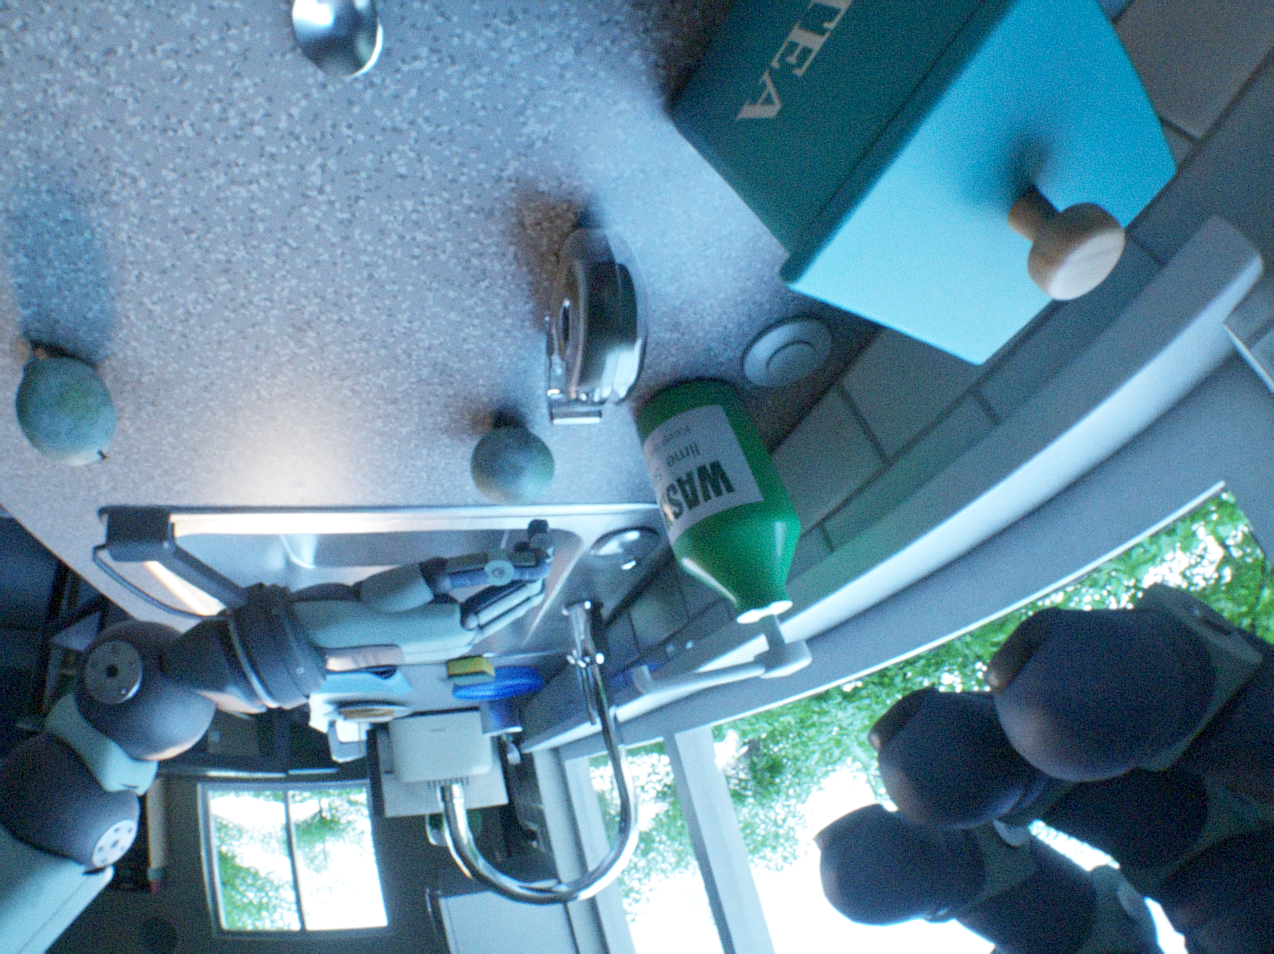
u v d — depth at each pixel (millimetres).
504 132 164
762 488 268
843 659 420
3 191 100
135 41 88
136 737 143
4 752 1625
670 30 141
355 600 213
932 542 257
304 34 109
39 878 82
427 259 202
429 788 1236
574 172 184
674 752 707
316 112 136
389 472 323
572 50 142
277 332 210
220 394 229
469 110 153
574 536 501
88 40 79
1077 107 73
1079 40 59
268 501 317
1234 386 157
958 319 131
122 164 120
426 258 202
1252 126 91
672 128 176
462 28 127
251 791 2492
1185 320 124
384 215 179
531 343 259
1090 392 163
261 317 200
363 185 166
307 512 334
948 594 328
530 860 1451
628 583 601
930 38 73
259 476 292
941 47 71
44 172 105
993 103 73
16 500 232
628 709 662
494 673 826
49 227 122
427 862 2582
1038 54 63
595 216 204
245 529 334
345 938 2077
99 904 1505
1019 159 85
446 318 232
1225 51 88
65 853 98
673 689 219
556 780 1289
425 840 2671
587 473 379
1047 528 262
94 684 139
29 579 1722
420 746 1135
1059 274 88
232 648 181
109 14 76
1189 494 182
